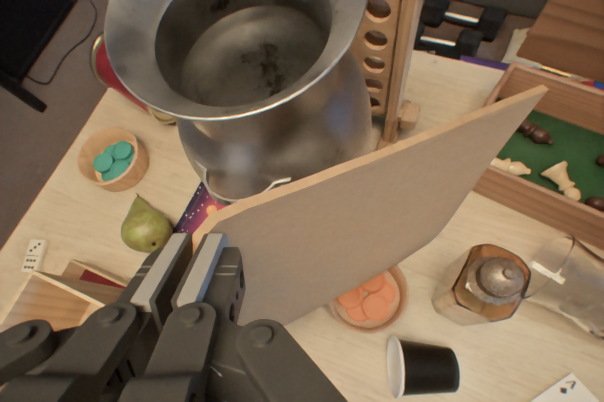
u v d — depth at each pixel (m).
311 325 0.448
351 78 0.266
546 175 0.433
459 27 1.395
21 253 0.545
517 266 0.303
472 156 0.221
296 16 0.292
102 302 0.288
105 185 0.519
